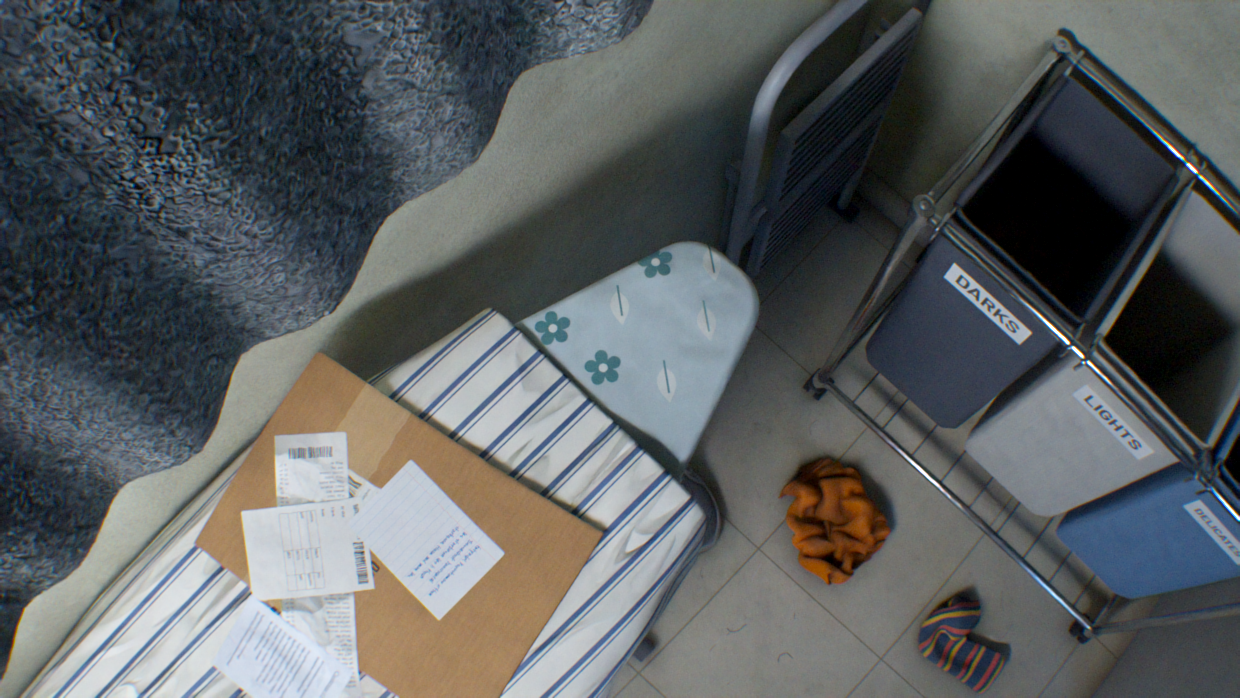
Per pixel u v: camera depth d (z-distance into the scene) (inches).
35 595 7.21
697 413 31.70
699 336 32.60
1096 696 59.16
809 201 57.21
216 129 5.29
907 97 60.56
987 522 64.92
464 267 38.49
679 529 30.43
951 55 53.85
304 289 7.21
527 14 7.57
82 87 4.27
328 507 30.36
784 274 71.57
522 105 32.81
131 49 4.31
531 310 48.09
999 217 52.52
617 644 29.26
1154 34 39.44
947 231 40.04
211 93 5.09
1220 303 44.86
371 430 31.07
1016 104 42.31
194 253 6.12
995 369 47.96
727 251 54.43
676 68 40.66
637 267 33.47
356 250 7.70
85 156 4.74
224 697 28.33
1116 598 59.24
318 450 30.83
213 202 5.71
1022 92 42.50
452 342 32.42
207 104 5.10
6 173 4.36
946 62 54.72
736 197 48.53
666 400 31.86
